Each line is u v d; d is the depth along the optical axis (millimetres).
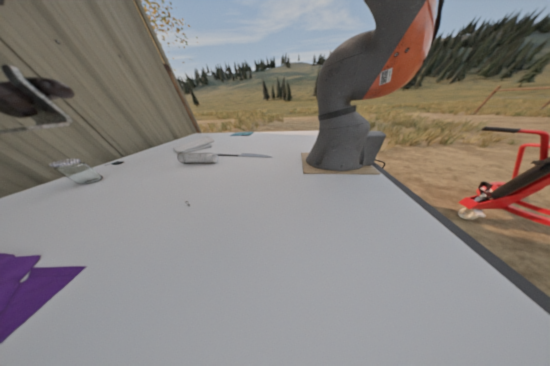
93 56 751
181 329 179
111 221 355
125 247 287
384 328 172
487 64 43812
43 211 403
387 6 254
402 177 1854
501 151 2505
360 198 395
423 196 1491
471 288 203
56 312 199
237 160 697
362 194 411
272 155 740
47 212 398
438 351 155
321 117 469
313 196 412
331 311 188
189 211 377
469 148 2706
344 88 383
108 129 817
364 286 211
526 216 1007
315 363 151
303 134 1160
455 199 1428
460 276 217
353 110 436
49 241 309
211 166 643
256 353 159
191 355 160
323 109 448
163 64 1121
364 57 322
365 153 524
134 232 321
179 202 413
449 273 221
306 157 637
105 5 793
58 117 117
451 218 1214
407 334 167
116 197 451
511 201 1029
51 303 209
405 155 2527
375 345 160
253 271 236
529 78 22852
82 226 344
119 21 855
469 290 201
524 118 5274
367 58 320
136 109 962
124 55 879
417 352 155
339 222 322
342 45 340
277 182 492
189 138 1208
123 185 519
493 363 147
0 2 94
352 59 332
